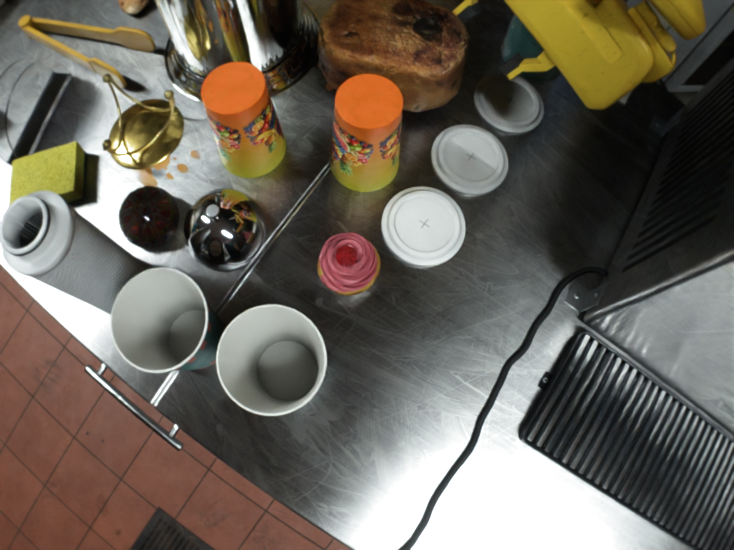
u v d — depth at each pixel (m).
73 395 1.377
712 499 0.498
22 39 0.617
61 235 0.352
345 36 0.521
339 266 0.497
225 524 1.322
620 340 0.513
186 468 1.353
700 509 0.494
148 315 0.472
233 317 0.538
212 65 0.544
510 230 0.576
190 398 0.516
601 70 0.347
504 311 0.554
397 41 0.517
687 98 1.749
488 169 0.583
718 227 0.329
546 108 0.619
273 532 1.325
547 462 0.518
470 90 0.619
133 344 0.436
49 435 1.343
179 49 0.537
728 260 0.299
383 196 0.578
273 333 0.495
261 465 0.504
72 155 0.541
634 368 0.532
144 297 0.450
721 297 0.334
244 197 0.538
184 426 0.509
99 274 0.420
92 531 1.286
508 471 0.514
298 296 0.547
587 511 0.507
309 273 0.553
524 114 0.604
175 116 0.586
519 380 0.537
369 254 0.509
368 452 0.513
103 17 0.628
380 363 0.535
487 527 0.500
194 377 0.521
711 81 0.516
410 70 0.508
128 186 0.567
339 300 0.548
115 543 1.283
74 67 0.605
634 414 0.517
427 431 0.521
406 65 0.507
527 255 0.571
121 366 0.519
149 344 0.472
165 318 0.506
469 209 0.580
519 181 0.592
